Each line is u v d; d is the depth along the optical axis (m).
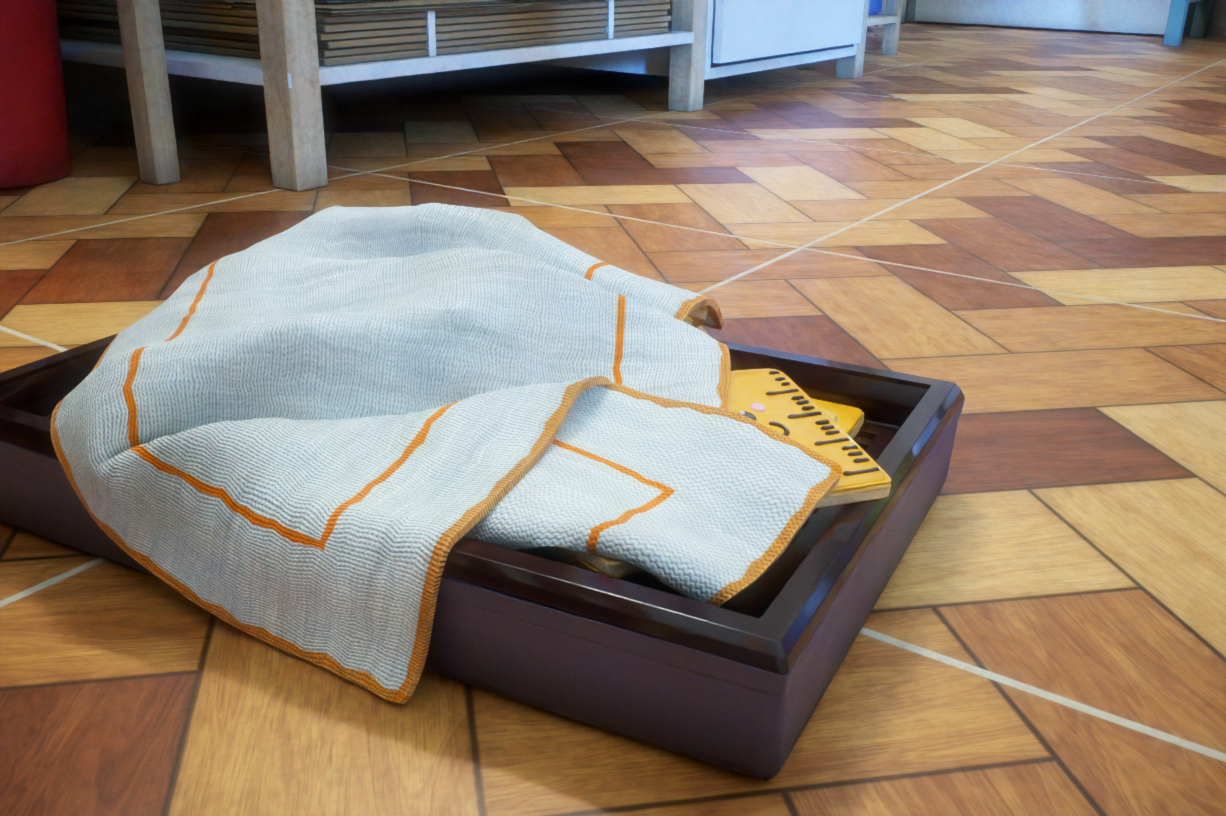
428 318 0.520
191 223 1.141
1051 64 2.864
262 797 0.389
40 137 1.276
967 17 4.126
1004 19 4.064
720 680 0.383
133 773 0.398
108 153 1.483
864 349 0.829
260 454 0.467
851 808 0.390
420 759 0.408
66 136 1.325
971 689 0.453
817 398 0.619
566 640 0.409
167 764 0.403
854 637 0.468
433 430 0.483
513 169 1.438
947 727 0.431
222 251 1.044
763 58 2.141
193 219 1.157
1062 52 3.196
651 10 1.803
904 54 3.038
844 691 0.450
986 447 0.672
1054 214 1.261
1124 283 1.007
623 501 0.445
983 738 0.425
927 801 0.394
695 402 0.502
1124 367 0.805
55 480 0.519
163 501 0.477
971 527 0.579
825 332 0.864
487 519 0.442
